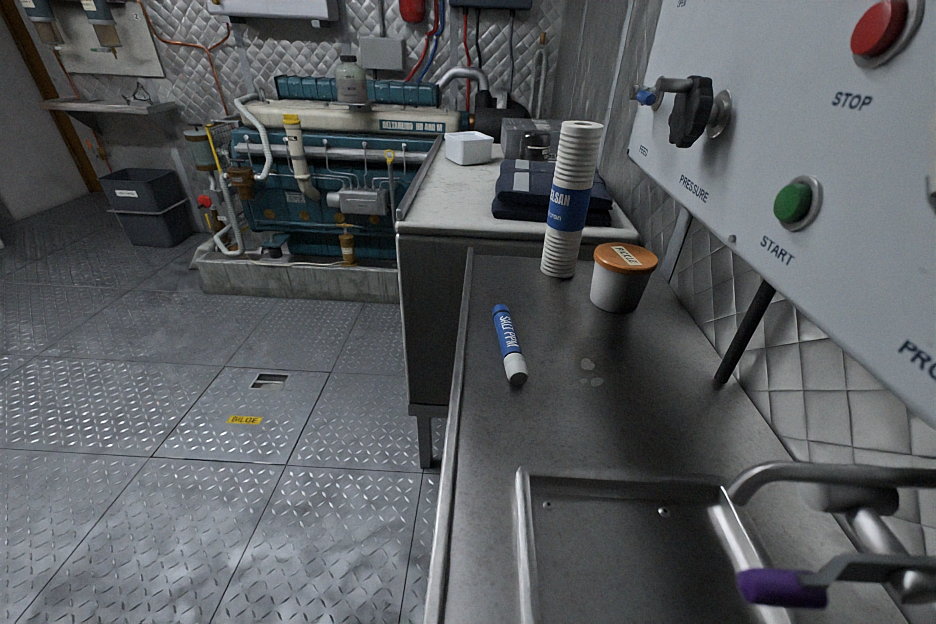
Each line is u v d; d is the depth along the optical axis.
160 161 2.522
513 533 0.351
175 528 1.151
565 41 1.921
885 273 0.223
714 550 0.341
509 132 1.266
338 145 1.850
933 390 0.197
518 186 0.863
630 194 0.957
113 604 0.995
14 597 0.998
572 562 0.329
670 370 0.537
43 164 2.972
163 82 2.274
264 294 2.143
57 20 2.112
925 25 0.209
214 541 1.126
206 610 0.993
